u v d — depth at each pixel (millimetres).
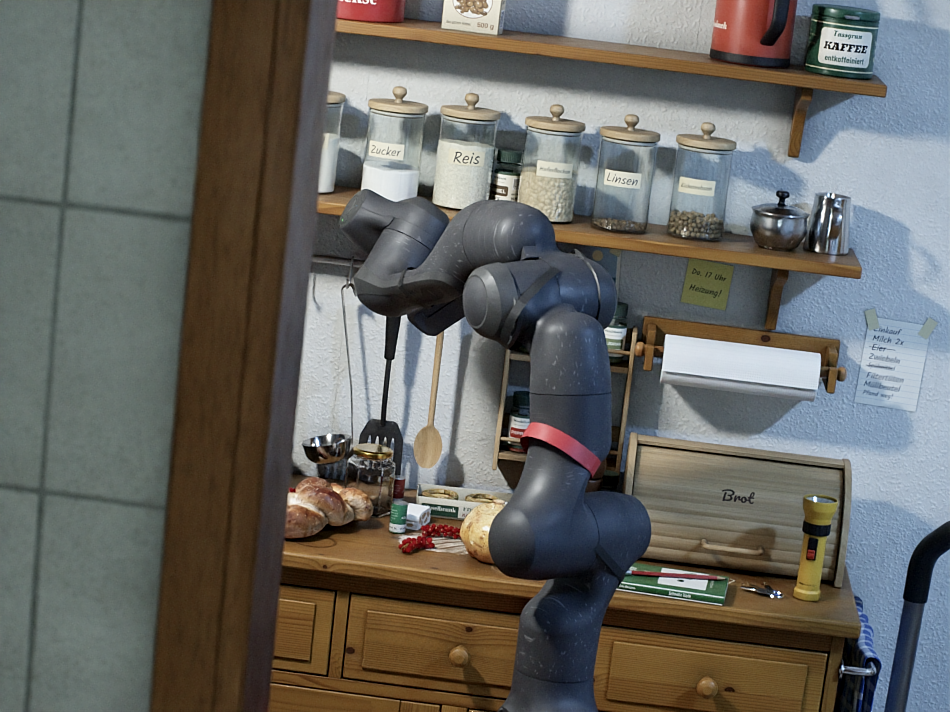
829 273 3970
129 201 1698
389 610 3867
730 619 3808
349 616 3875
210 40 1644
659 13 4108
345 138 4184
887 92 4108
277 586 1861
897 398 4207
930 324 4178
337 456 4194
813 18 3968
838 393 4214
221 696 1734
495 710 3890
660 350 4117
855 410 4218
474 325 3424
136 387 1724
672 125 4143
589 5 4113
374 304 3755
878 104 4113
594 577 3409
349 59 4157
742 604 3831
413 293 3670
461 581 3825
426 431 4208
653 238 4010
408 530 4031
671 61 3921
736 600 3849
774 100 4123
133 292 1711
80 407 1730
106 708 1773
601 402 3367
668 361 4087
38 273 1713
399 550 3913
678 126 4143
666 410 4240
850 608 3872
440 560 3885
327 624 3879
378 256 3753
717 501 3994
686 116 4139
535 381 3376
